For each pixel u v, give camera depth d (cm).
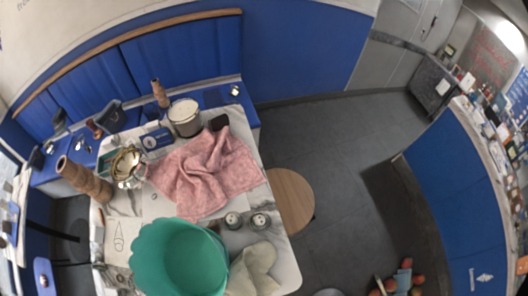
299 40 109.2
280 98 157.0
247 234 35.6
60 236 49.5
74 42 45.8
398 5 85.4
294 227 62.2
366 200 113.1
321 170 127.6
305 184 73.2
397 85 200.5
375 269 80.5
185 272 28.5
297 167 128.4
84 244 69.0
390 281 67.3
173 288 23.9
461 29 84.4
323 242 96.1
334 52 125.9
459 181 60.6
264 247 32.7
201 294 25.6
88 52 55.4
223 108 57.8
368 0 83.7
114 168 34.9
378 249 89.5
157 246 28.6
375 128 158.4
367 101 184.6
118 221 32.8
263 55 113.1
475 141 46.0
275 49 111.3
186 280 27.4
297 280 29.4
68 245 63.3
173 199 38.0
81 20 40.0
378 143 146.7
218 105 96.4
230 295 26.8
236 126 53.5
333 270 84.1
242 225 36.8
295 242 96.5
